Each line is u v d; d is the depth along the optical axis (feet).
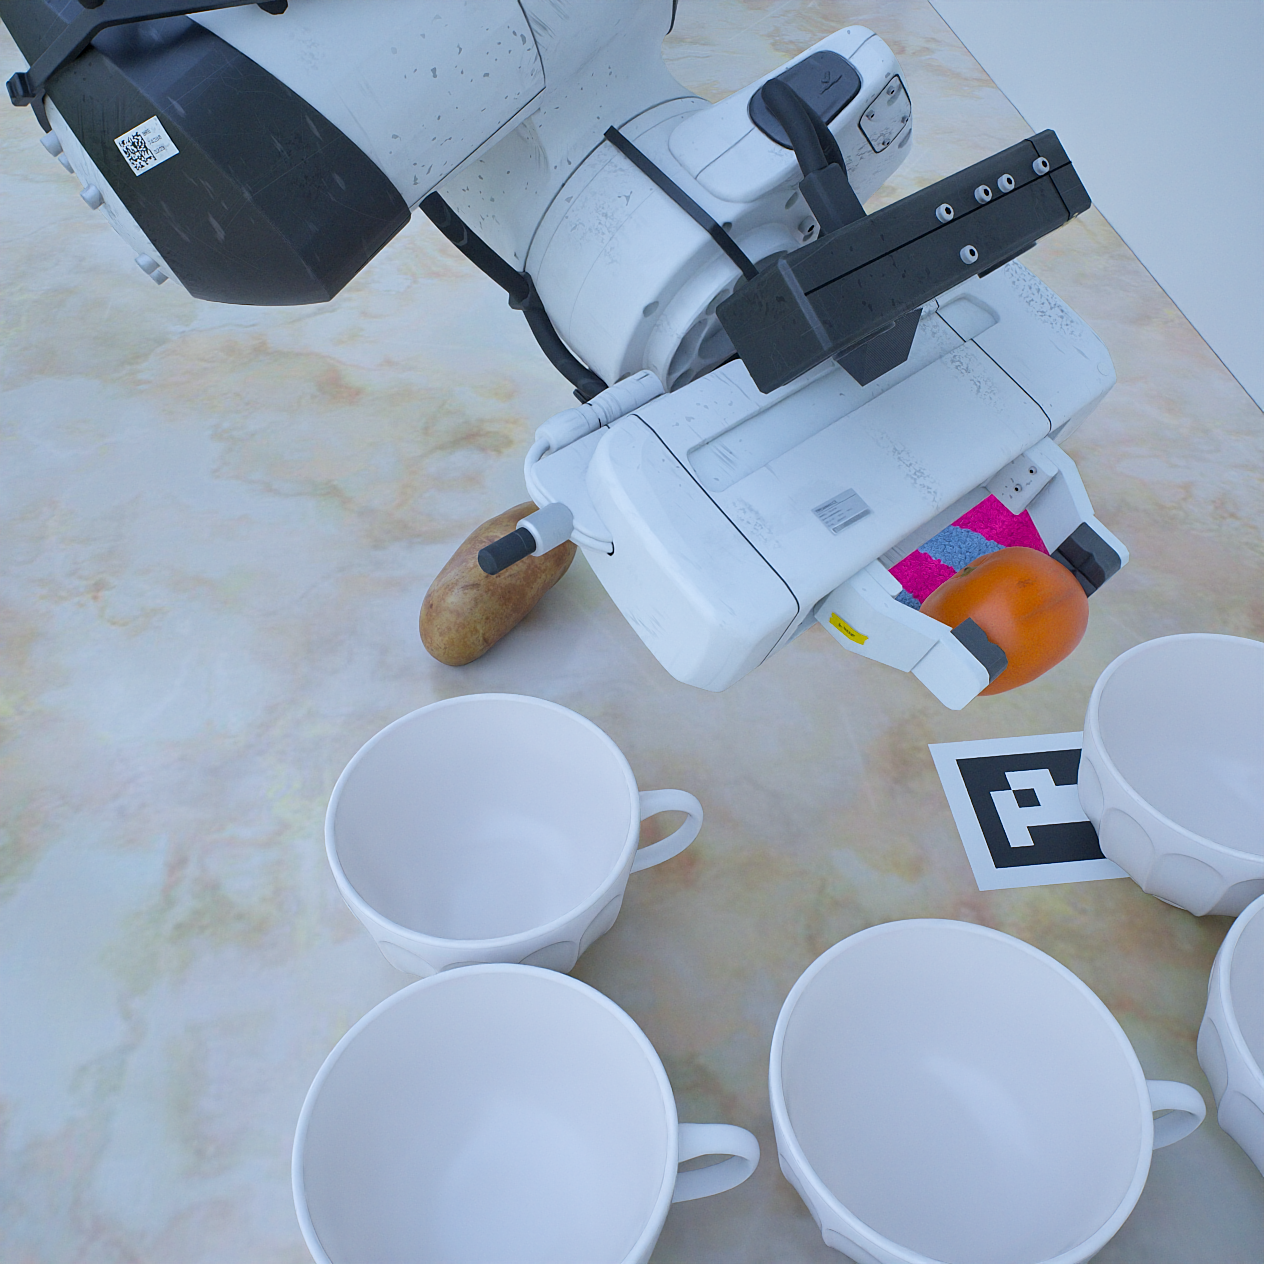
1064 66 3.302
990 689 1.229
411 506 2.383
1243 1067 1.342
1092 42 3.141
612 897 1.520
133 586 2.233
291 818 1.872
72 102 0.986
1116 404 2.595
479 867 1.768
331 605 2.194
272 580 2.241
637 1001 1.657
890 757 1.944
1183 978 1.674
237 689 2.056
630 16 1.156
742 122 1.228
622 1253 1.347
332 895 1.777
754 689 2.046
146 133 0.971
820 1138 1.473
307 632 2.148
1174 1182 1.487
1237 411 2.574
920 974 1.503
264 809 1.884
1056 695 2.031
